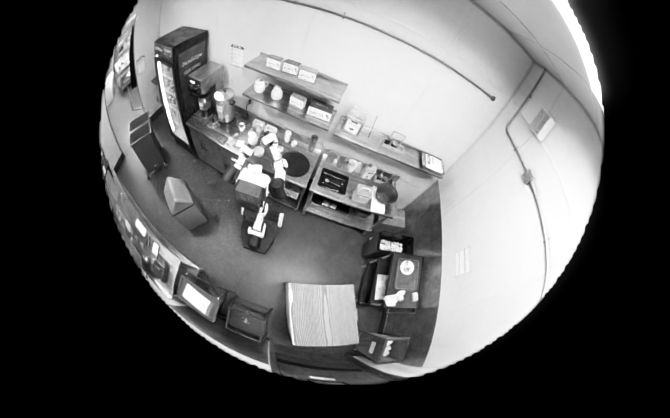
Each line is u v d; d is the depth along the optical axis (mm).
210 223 1913
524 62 1229
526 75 1293
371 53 1621
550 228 585
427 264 1744
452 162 2226
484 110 1697
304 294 1265
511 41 1165
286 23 1541
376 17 1402
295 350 954
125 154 1472
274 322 1291
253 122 2264
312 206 2528
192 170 2273
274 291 1654
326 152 2461
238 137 2087
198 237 1672
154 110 2288
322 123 1894
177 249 1341
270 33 1622
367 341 1197
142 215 1110
